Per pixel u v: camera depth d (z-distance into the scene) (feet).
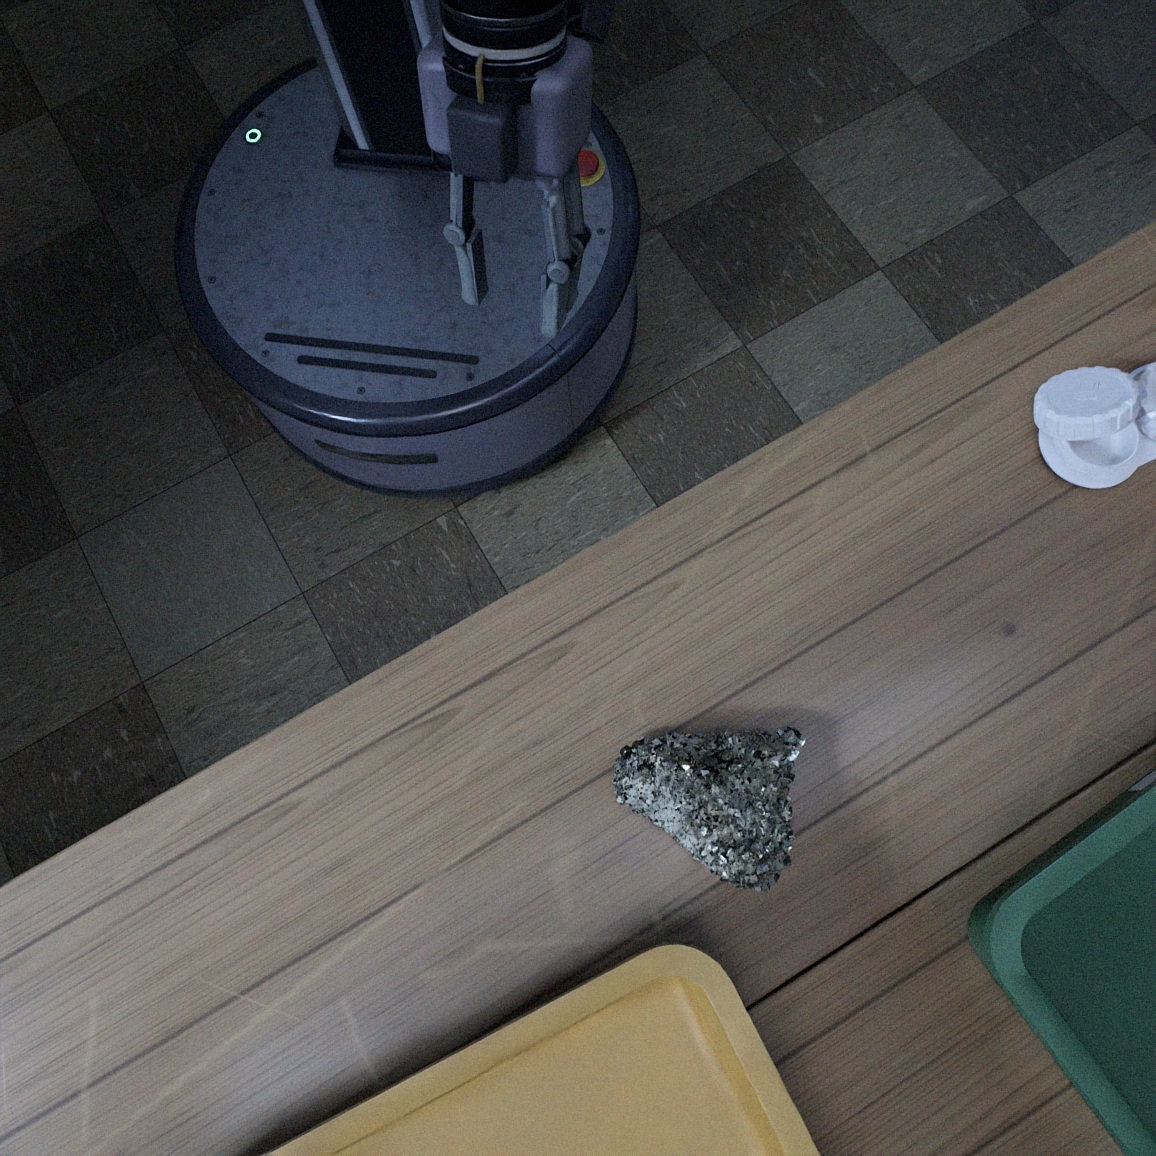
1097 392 0.956
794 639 0.957
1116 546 0.970
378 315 2.894
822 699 0.939
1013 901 0.740
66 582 3.594
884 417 1.023
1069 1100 0.828
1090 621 0.949
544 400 2.955
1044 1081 0.833
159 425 3.770
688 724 0.937
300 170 3.063
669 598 0.975
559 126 1.410
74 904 0.913
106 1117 0.858
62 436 3.775
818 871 0.892
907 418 1.022
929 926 0.874
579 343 2.859
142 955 0.897
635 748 0.912
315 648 3.476
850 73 4.118
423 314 2.889
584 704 0.948
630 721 0.941
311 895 0.906
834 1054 0.846
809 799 0.911
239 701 3.431
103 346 3.886
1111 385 0.954
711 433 3.655
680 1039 0.844
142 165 4.142
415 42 2.528
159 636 3.516
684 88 4.134
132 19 4.385
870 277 3.822
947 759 0.916
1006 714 0.926
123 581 3.585
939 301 3.777
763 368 3.726
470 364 2.832
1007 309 1.054
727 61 4.166
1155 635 0.942
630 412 3.696
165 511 3.661
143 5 4.406
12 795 3.368
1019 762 0.913
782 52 4.167
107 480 3.710
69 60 4.330
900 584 0.969
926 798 0.907
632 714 0.943
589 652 0.963
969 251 3.837
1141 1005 0.835
